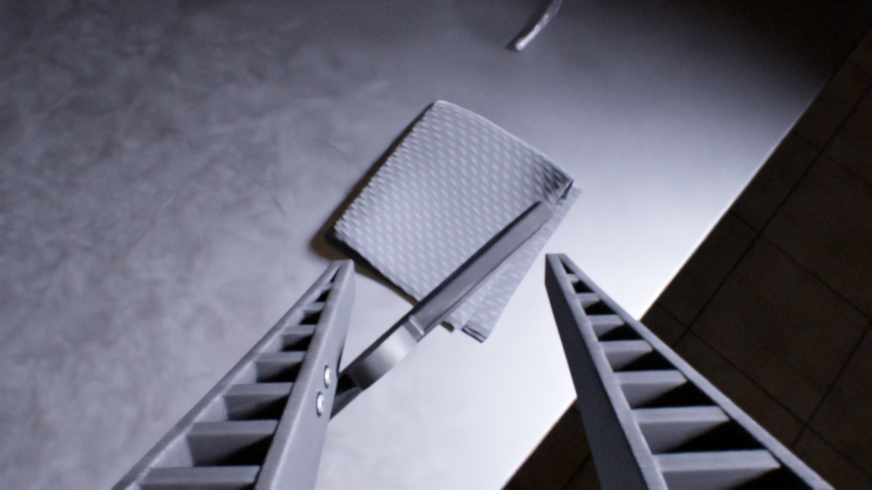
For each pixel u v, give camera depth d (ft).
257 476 0.222
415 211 1.283
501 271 1.272
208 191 1.330
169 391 1.175
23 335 1.202
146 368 1.189
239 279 1.262
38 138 1.361
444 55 1.485
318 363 0.295
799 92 1.491
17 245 1.268
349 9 1.524
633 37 1.529
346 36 1.494
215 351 1.207
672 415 0.244
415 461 1.149
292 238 1.299
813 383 4.228
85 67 1.433
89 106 1.395
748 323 4.367
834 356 4.303
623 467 0.234
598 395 0.271
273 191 1.336
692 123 1.445
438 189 1.299
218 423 0.251
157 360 1.196
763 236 4.625
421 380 1.203
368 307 1.252
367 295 1.261
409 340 0.342
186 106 1.405
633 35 1.532
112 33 1.471
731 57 1.521
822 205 4.738
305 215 1.319
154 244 1.282
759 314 4.394
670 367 0.279
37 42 1.454
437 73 1.465
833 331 4.370
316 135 1.391
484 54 1.491
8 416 1.145
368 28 1.505
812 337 4.348
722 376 4.221
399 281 1.253
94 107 1.395
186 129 1.383
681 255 1.321
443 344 1.231
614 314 0.328
